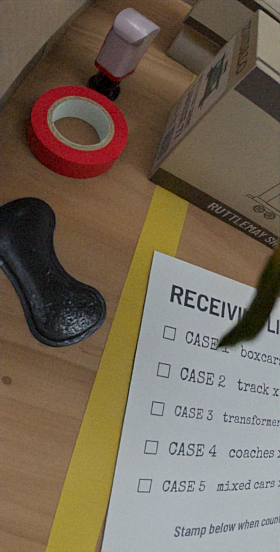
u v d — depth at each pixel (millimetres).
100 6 279
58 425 177
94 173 220
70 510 166
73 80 239
